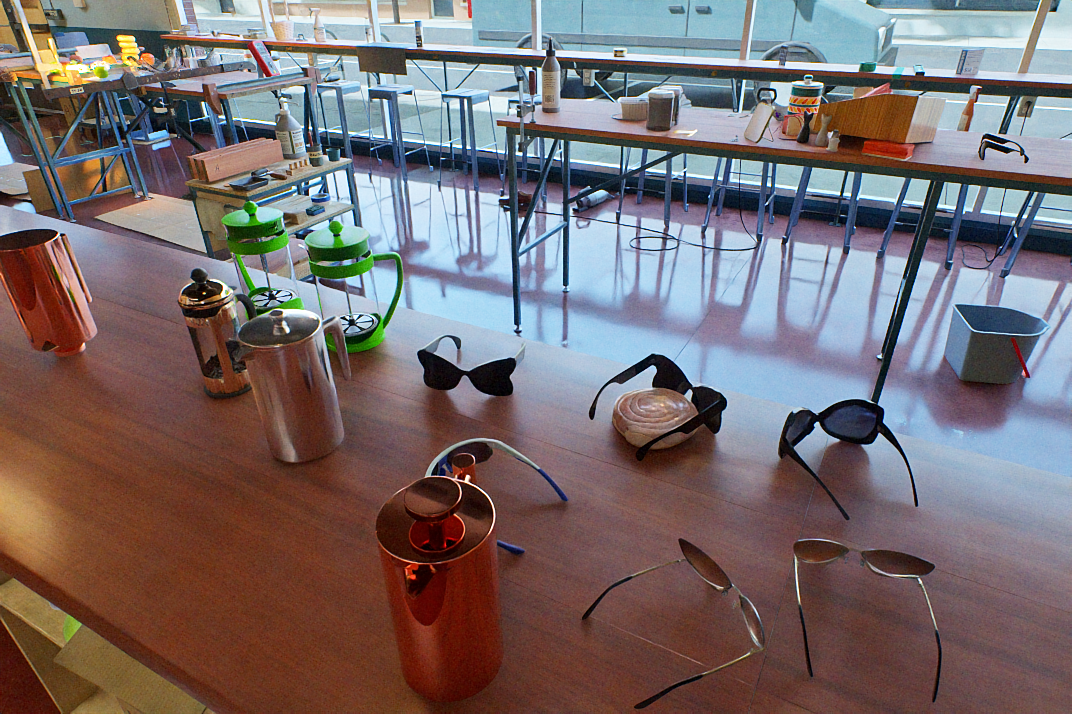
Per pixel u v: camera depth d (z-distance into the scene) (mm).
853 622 679
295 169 3621
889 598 705
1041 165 2250
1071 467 2550
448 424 979
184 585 729
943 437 2718
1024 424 2788
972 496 837
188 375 1105
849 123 2447
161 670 678
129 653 707
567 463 900
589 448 928
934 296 3855
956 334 3129
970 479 864
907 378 3104
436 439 949
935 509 818
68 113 8180
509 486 862
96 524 810
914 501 825
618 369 1107
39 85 9123
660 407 955
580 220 5057
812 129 2679
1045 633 666
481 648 591
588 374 1094
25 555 769
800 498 837
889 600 702
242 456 920
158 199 5587
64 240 1176
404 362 1134
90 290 1401
